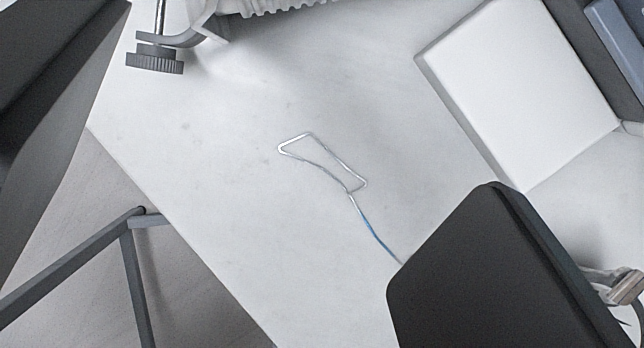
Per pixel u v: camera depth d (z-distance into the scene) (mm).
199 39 282
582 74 293
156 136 328
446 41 288
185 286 1298
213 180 334
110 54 60
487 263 73
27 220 50
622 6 227
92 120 325
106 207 1254
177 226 340
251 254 345
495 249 73
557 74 293
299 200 338
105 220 1260
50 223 1258
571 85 294
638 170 340
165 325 1316
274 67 322
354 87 325
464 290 75
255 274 347
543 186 340
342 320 355
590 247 349
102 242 994
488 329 68
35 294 749
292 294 351
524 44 289
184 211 338
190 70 321
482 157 336
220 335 1325
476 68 291
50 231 1262
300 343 358
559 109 297
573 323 58
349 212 341
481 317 70
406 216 342
